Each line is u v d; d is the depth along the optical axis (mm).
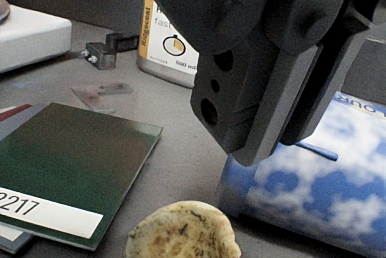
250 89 76
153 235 176
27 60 412
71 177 248
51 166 255
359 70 521
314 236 226
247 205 225
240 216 259
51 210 217
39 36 418
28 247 205
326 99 91
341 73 85
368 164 201
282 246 239
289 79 74
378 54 506
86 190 239
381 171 200
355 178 201
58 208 219
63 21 453
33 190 230
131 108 385
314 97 89
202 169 305
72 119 319
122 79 452
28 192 228
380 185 199
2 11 401
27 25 411
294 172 206
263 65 73
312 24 60
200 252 178
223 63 80
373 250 213
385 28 517
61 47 458
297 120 96
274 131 87
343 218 206
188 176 293
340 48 78
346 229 209
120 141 299
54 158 264
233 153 99
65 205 223
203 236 178
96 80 437
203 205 177
